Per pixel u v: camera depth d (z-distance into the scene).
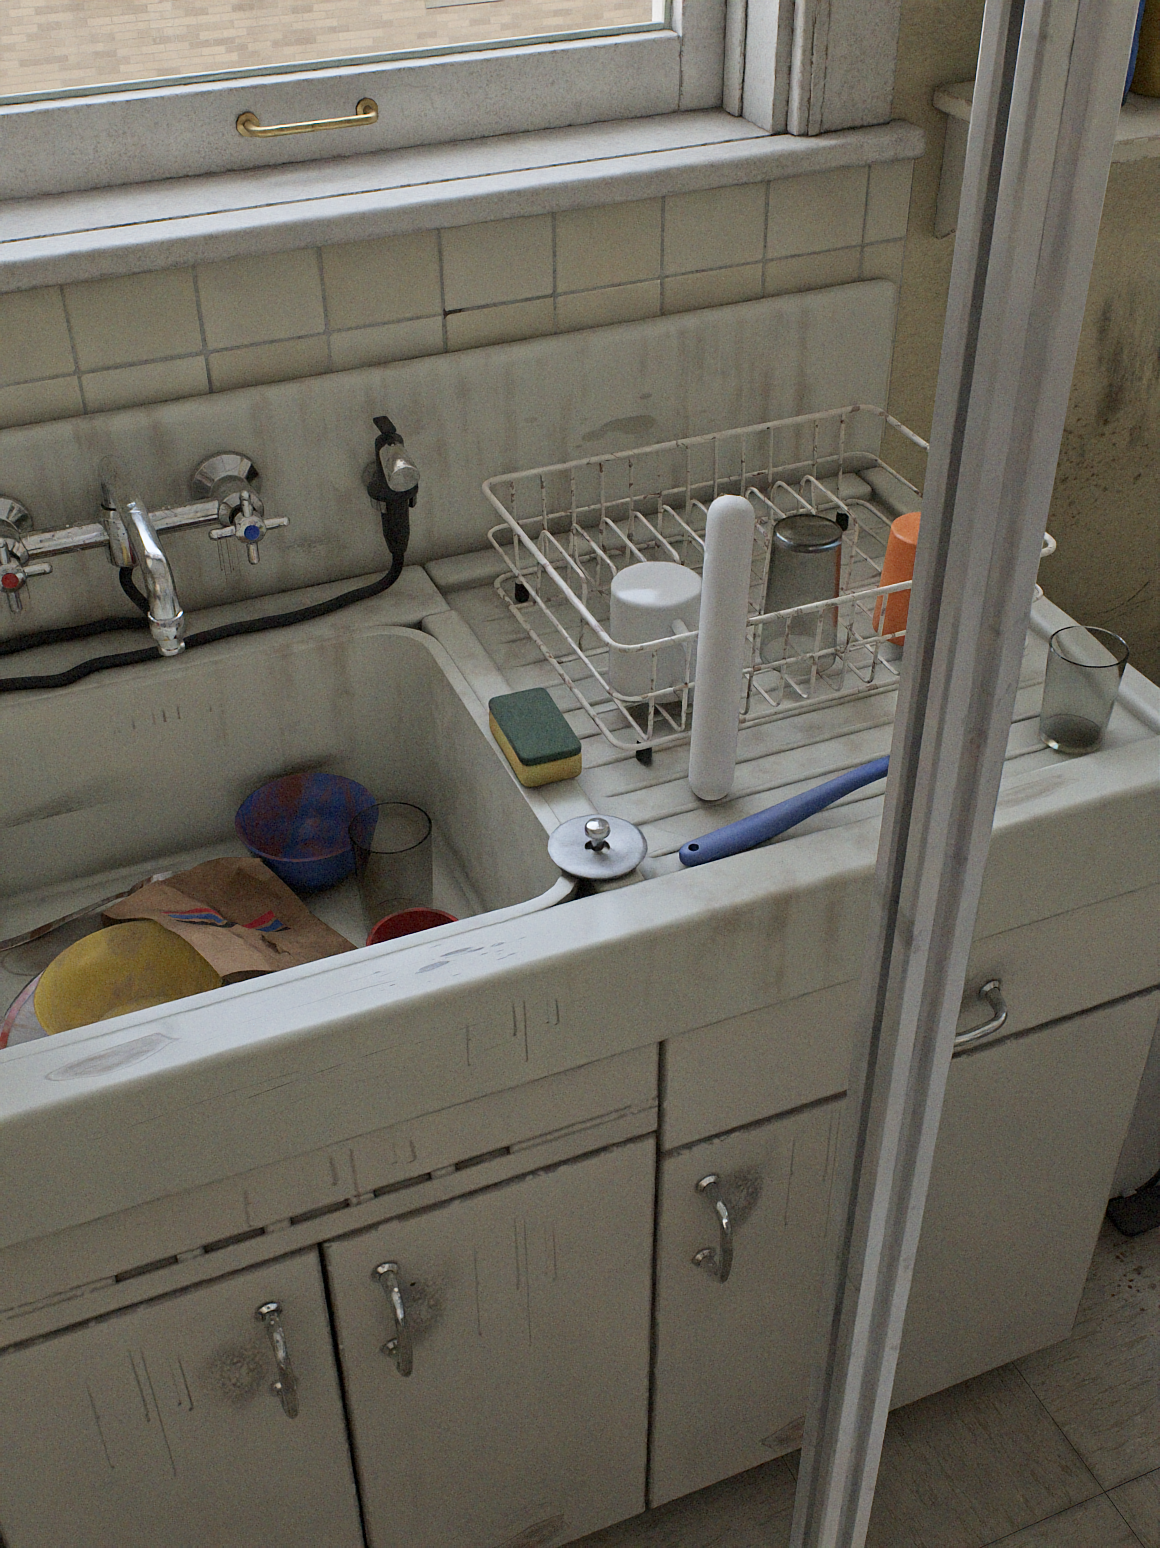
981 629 0.375
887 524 1.683
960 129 1.628
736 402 1.696
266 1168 1.215
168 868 1.577
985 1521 1.820
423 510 1.624
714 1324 1.567
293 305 1.494
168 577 1.273
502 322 1.582
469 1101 1.260
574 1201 1.379
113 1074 1.111
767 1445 1.736
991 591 0.369
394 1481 1.504
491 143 1.575
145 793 1.541
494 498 1.515
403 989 1.173
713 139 1.579
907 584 1.389
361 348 1.542
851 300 1.683
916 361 1.806
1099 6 0.296
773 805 1.321
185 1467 1.373
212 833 1.591
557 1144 1.329
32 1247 1.167
